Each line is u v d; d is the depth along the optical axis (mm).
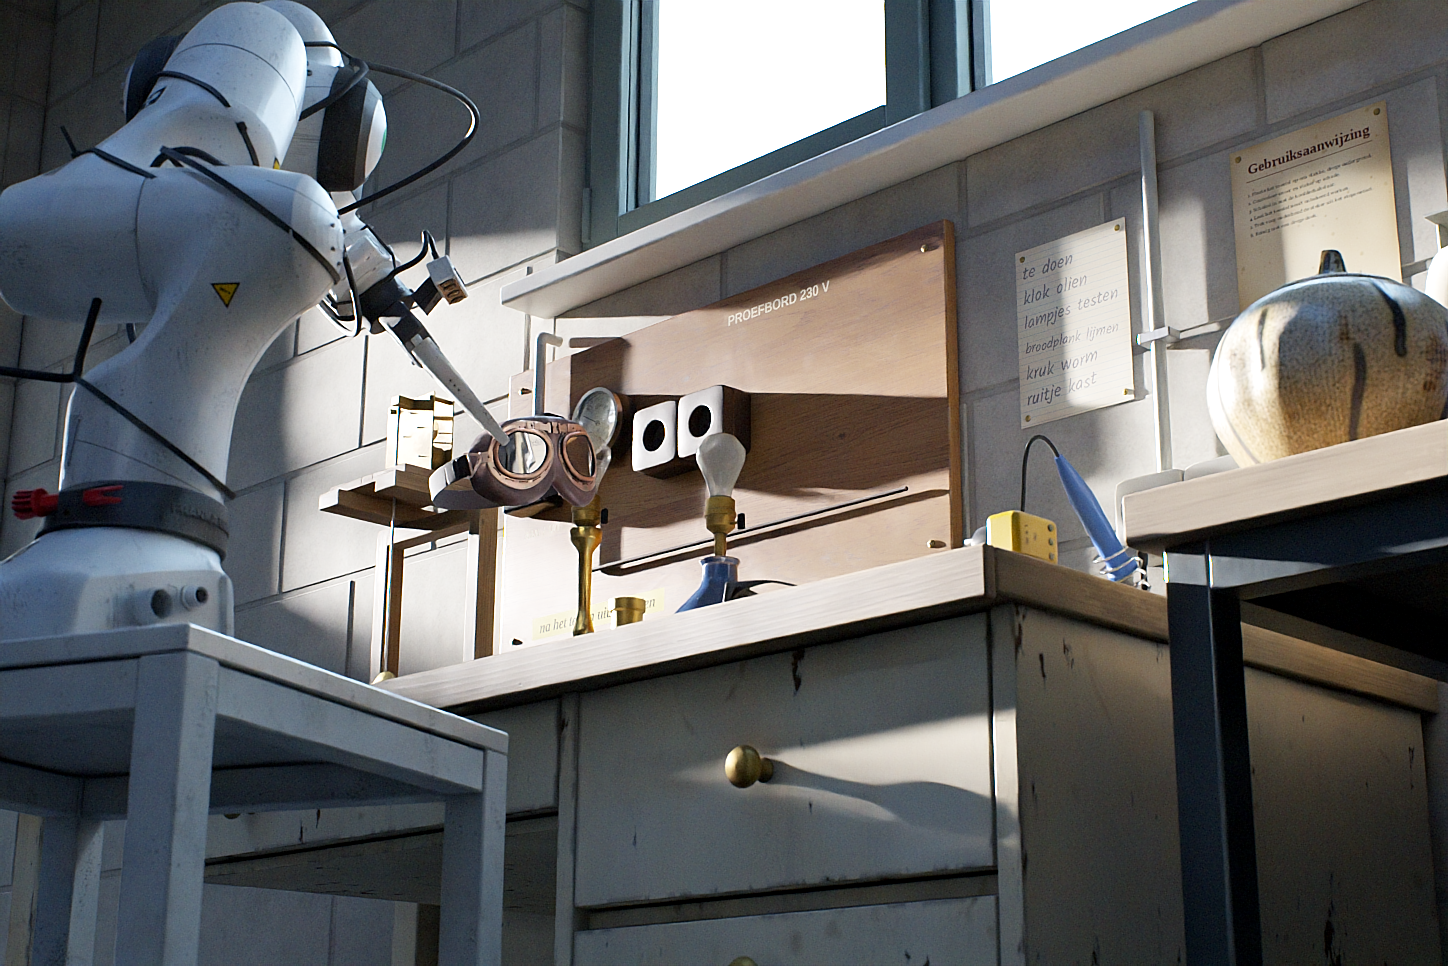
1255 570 1524
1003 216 2483
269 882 2334
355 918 3095
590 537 2677
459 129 3326
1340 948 1782
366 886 2367
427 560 3152
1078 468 2330
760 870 1683
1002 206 2487
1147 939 1593
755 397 2686
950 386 2461
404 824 2024
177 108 1587
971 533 2421
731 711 1743
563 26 3188
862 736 1636
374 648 2868
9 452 4223
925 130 2489
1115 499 2225
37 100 4425
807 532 2571
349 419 3379
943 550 2412
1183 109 2328
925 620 1620
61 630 1329
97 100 4272
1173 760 1664
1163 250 2309
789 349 2660
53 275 1501
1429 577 1668
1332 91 2196
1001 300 2458
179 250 1483
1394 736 1919
